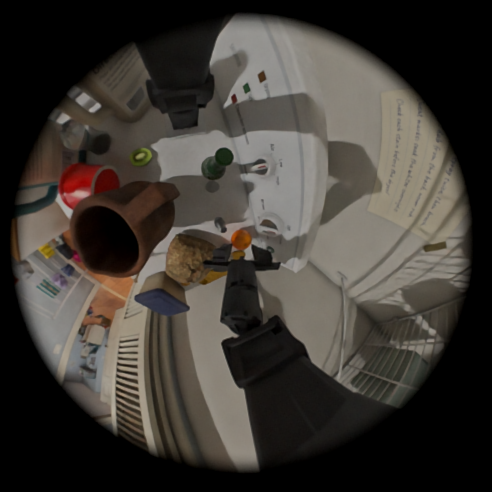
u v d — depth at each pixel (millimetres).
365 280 170
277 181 171
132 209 54
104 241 65
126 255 92
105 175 57
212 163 127
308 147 90
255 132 119
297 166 124
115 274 63
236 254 366
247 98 68
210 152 165
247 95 63
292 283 394
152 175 138
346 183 147
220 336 296
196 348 261
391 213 70
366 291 166
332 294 287
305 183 135
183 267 212
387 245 94
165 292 213
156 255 240
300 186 145
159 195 64
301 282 382
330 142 118
